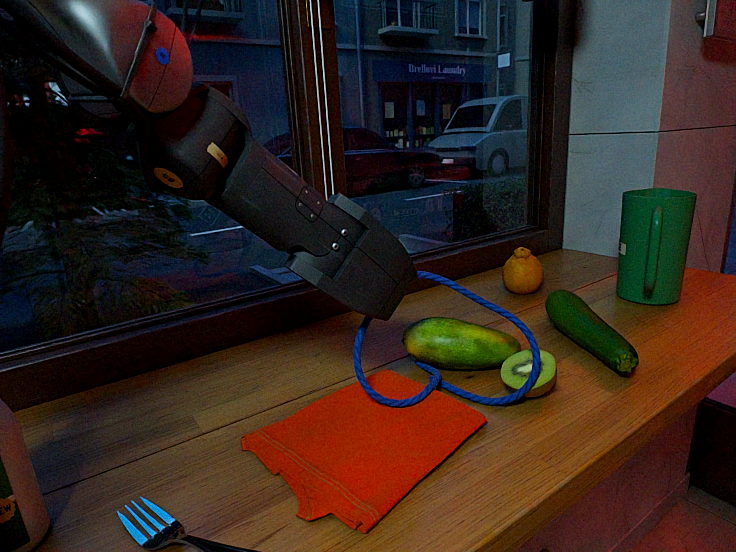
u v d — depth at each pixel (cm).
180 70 31.7
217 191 38.5
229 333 68.6
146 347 62.3
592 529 110.3
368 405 49.9
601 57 95.2
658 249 67.2
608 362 55.2
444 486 39.4
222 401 54.6
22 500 33.9
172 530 36.1
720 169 109.9
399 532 35.1
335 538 34.9
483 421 46.1
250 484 41.0
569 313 63.1
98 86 27.5
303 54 66.4
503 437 45.1
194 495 40.1
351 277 43.7
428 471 40.2
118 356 60.5
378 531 35.3
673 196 76.2
